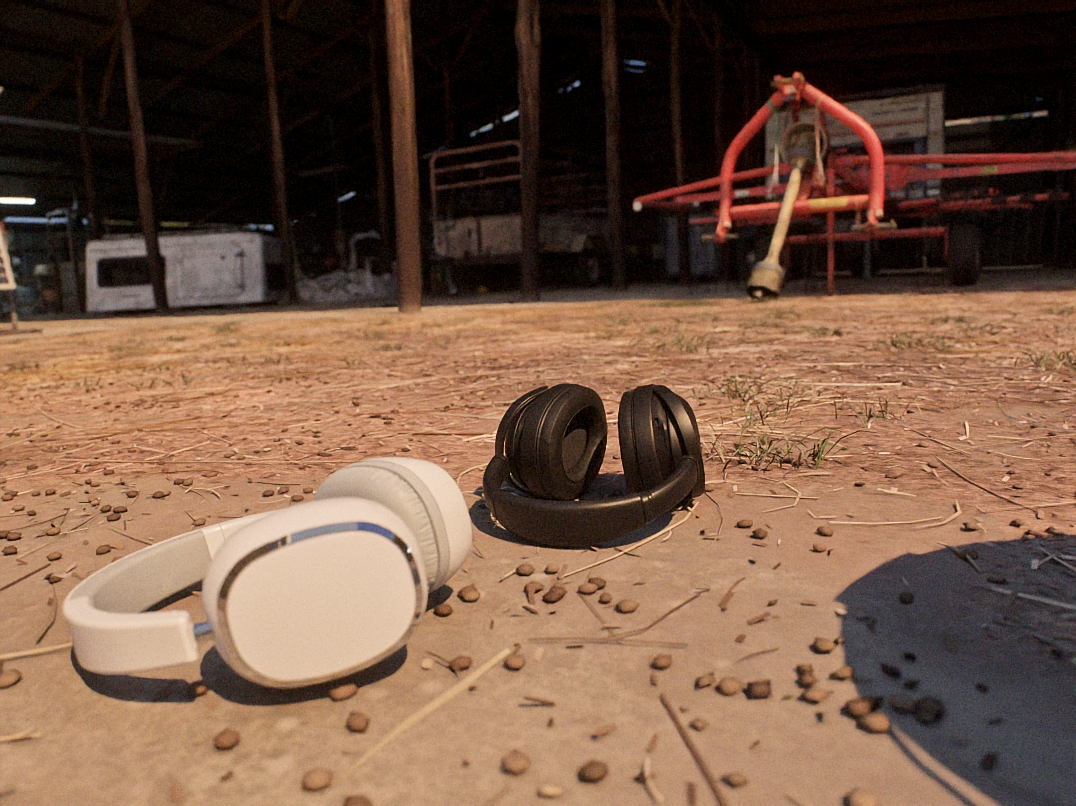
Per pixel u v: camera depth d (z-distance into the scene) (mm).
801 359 1376
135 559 393
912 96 7363
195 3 11561
